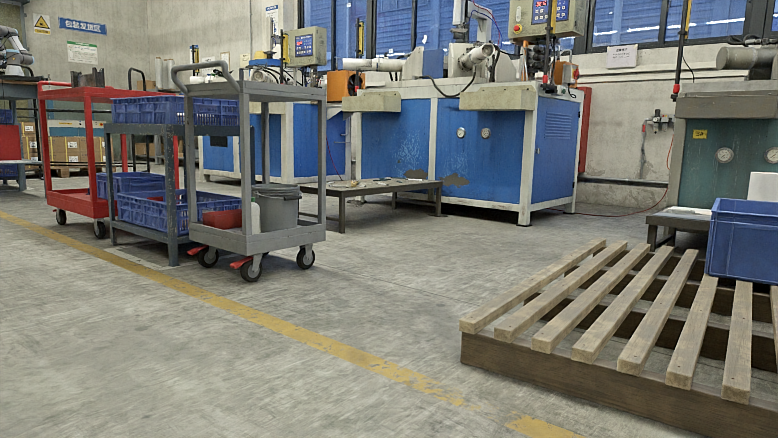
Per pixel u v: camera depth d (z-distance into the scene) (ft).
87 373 4.329
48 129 28.281
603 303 5.485
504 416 3.814
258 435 3.504
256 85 6.544
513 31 12.266
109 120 32.549
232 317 5.702
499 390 4.203
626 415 3.867
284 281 7.117
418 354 4.855
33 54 29.069
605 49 15.785
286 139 16.780
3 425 3.552
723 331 4.836
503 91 11.100
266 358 4.694
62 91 9.529
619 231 11.584
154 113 7.829
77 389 4.061
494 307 4.934
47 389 4.051
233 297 6.385
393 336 5.273
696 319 4.732
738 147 9.057
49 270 7.389
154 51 33.460
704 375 4.558
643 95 15.220
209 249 7.656
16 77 13.616
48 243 9.085
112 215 9.056
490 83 12.071
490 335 4.531
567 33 11.643
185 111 7.331
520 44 12.658
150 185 10.087
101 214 9.327
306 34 16.855
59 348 4.803
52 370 4.367
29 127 24.760
